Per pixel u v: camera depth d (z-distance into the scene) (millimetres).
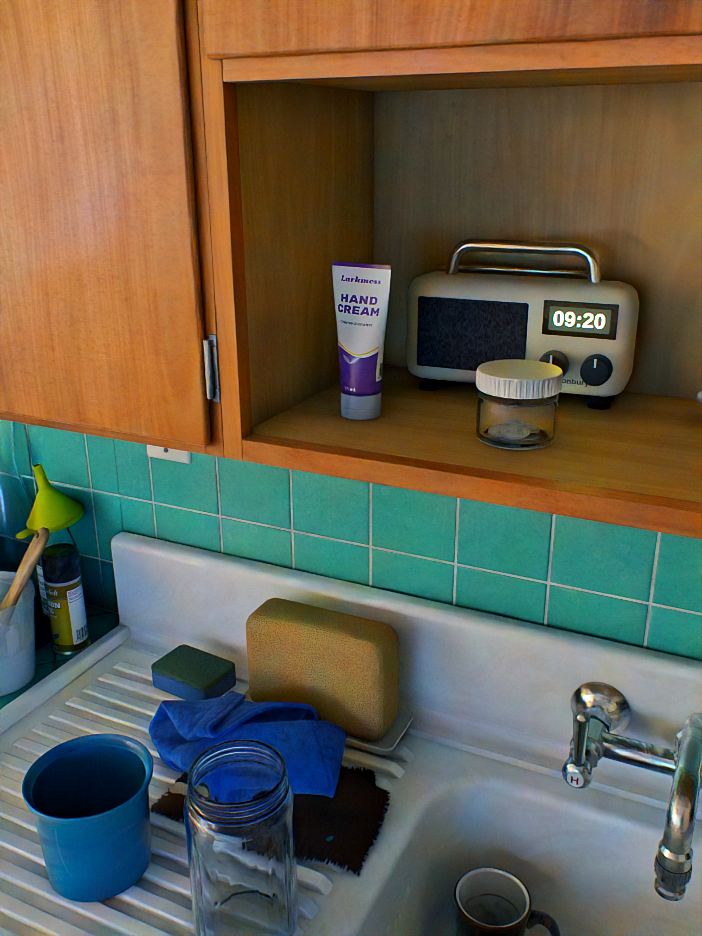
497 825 990
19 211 757
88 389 788
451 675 1044
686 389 853
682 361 847
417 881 938
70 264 751
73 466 1255
